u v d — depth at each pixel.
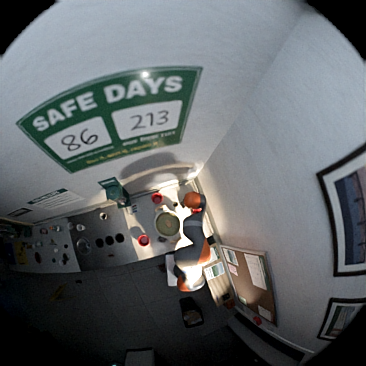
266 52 0.240
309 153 0.308
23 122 0.172
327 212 0.265
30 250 0.806
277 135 0.420
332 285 0.168
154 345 1.246
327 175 0.252
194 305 1.452
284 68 0.255
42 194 0.550
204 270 1.201
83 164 0.521
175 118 0.491
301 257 0.375
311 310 0.216
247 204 0.721
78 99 0.248
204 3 0.096
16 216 0.546
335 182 0.224
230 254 1.022
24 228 0.773
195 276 0.766
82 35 0.098
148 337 1.329
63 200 0.746
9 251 0.600
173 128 0.548
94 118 0.338
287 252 0.460
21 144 0.222
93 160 0.531
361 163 0.118
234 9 0.105
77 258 0.985
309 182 0.332
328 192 0.255
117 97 0.309
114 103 0.324
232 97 0.456
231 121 0.628
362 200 0.121
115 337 1.173
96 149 0.476
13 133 0.165
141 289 1.732
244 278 0.852
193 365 0.986
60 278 1.420
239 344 0.927
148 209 1.297
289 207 0.441
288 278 0.437
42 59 0.082
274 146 0.452
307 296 0.283
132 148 0.576
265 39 0.189
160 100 0.382
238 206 0.813
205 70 0.312
